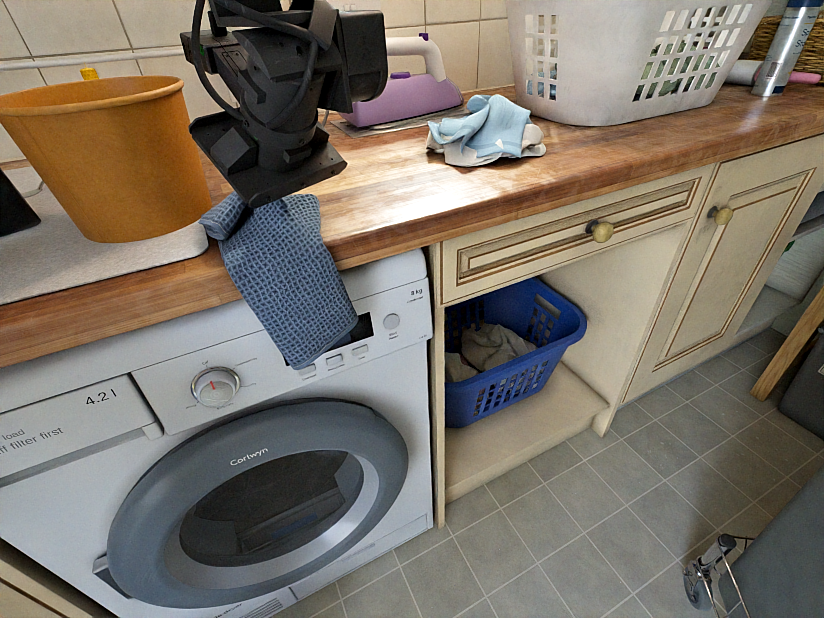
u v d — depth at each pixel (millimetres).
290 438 560
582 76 712
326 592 970
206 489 536
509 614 921
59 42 701
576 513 1091
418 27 946
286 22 274
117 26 722
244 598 726
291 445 567
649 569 980
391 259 541
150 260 426
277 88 300
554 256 681
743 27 751
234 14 308
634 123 774
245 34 280
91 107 372
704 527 1050
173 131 440
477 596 951
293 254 425
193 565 647
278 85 298
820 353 1156
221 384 481
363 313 549
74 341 382
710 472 1166
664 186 717
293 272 427
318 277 441
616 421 1315
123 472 527
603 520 1074
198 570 655
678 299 982
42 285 395
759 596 718
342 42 317
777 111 799
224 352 485
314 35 287
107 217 438
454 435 1126
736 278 1075
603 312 1100
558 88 758
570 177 570
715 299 1086
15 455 432
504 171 599
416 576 989
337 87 339
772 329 1627
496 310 1365
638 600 932
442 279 594
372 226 474
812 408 1224
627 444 1248
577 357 1254
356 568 986
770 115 778
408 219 485
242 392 519
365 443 643
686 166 668
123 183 422
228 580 695
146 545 542
